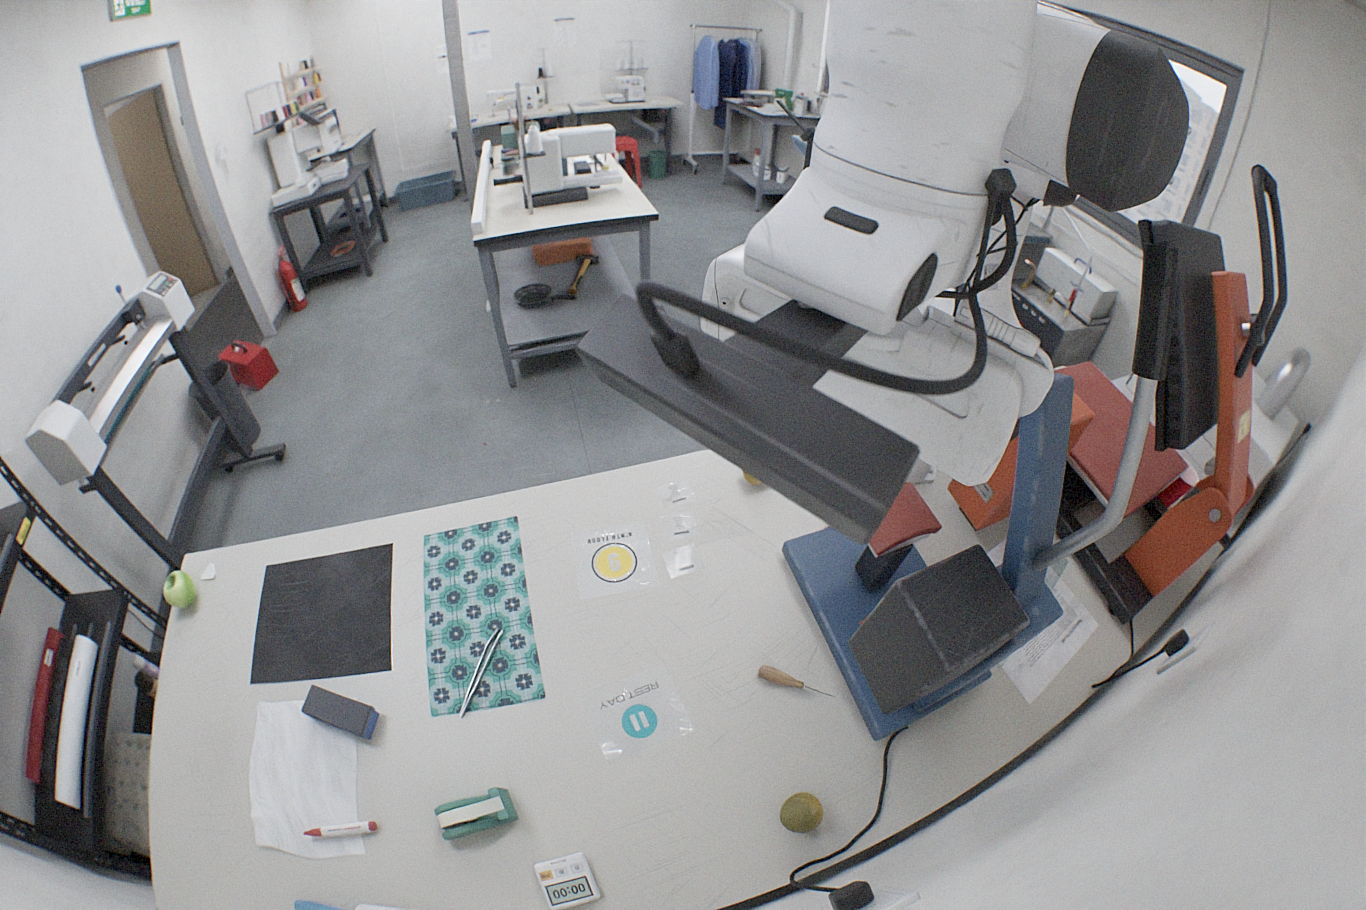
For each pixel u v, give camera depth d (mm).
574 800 536
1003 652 418
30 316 682
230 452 1953
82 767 435
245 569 724
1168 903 72
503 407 2222
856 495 135
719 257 273
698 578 787
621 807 533
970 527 854
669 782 560
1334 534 201
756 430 151
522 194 2114
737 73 4044
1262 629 238
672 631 721
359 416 2161
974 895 219
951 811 527
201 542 1569
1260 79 635
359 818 470
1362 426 272
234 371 2275
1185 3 770
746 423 153
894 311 160
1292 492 527
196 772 435
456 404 2231
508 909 417
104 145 1511
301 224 3149
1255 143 790
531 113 3899
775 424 150
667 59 4247
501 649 684
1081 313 1750
